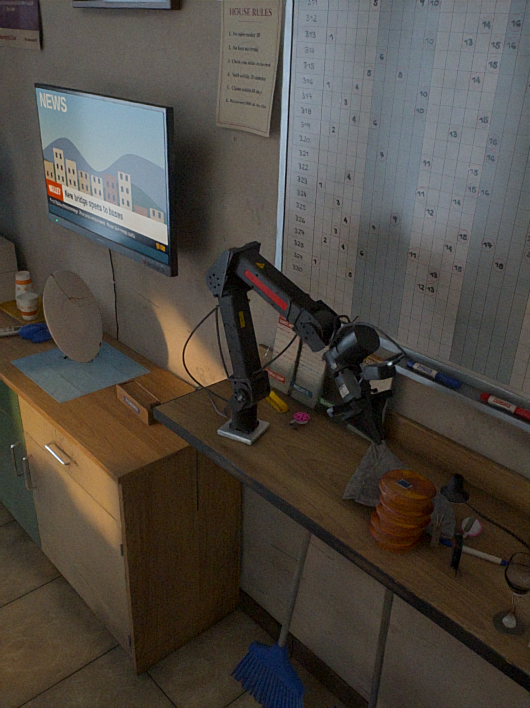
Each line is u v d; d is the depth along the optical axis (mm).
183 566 2052
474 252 1255
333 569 1892
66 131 2056
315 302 1317
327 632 2003
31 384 2142
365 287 1482
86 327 2301
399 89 1277
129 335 2409
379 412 1270
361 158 1390
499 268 1226
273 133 1583
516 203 1167
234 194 1752
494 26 1109
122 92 2006
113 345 2412
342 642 1960
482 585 1160
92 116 1917
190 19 1688
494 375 1299
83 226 2150
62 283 2221
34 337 2411
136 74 1927
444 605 1117
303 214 1562
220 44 1626
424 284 1361
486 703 1590
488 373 1308
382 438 1257
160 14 1770
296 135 1508
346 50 1342
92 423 1949
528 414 1223
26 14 2289
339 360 1268
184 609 2132
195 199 1885
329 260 1541
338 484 1401
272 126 1579
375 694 1733
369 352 1232
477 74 1154
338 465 1461
